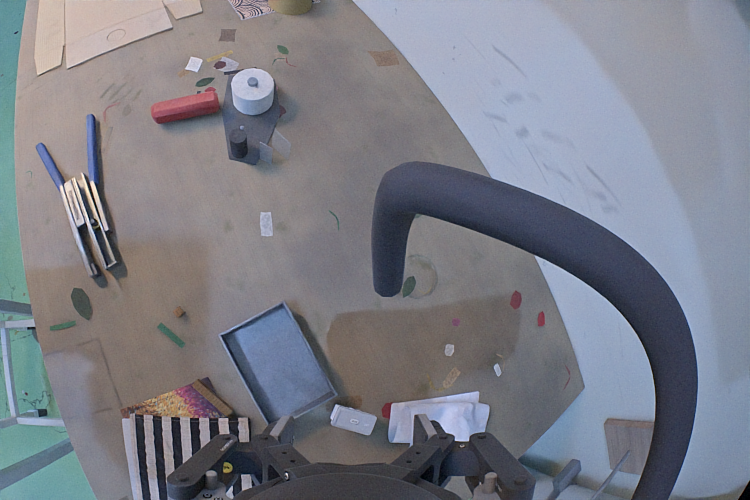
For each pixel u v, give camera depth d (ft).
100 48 2.137
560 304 1.364
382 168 1.742
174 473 0.316
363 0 2.251
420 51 1.936
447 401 1.233
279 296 1.480
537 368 1.247
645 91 0.657
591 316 1.133
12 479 1.187
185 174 1.734
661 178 0.668
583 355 1.187
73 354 1.348
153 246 1.577
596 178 1.015
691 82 0.432
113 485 1.081
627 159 0.826
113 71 2.054
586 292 1.165
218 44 2.129
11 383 2.835
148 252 1.565
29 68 2.123
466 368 1.297
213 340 1.399
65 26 2.282
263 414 1.182
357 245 1.573
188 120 1.873
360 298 1.468
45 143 1.833
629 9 0.593
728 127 0.301
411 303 1.449
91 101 1.954
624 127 0.805
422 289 1.474
